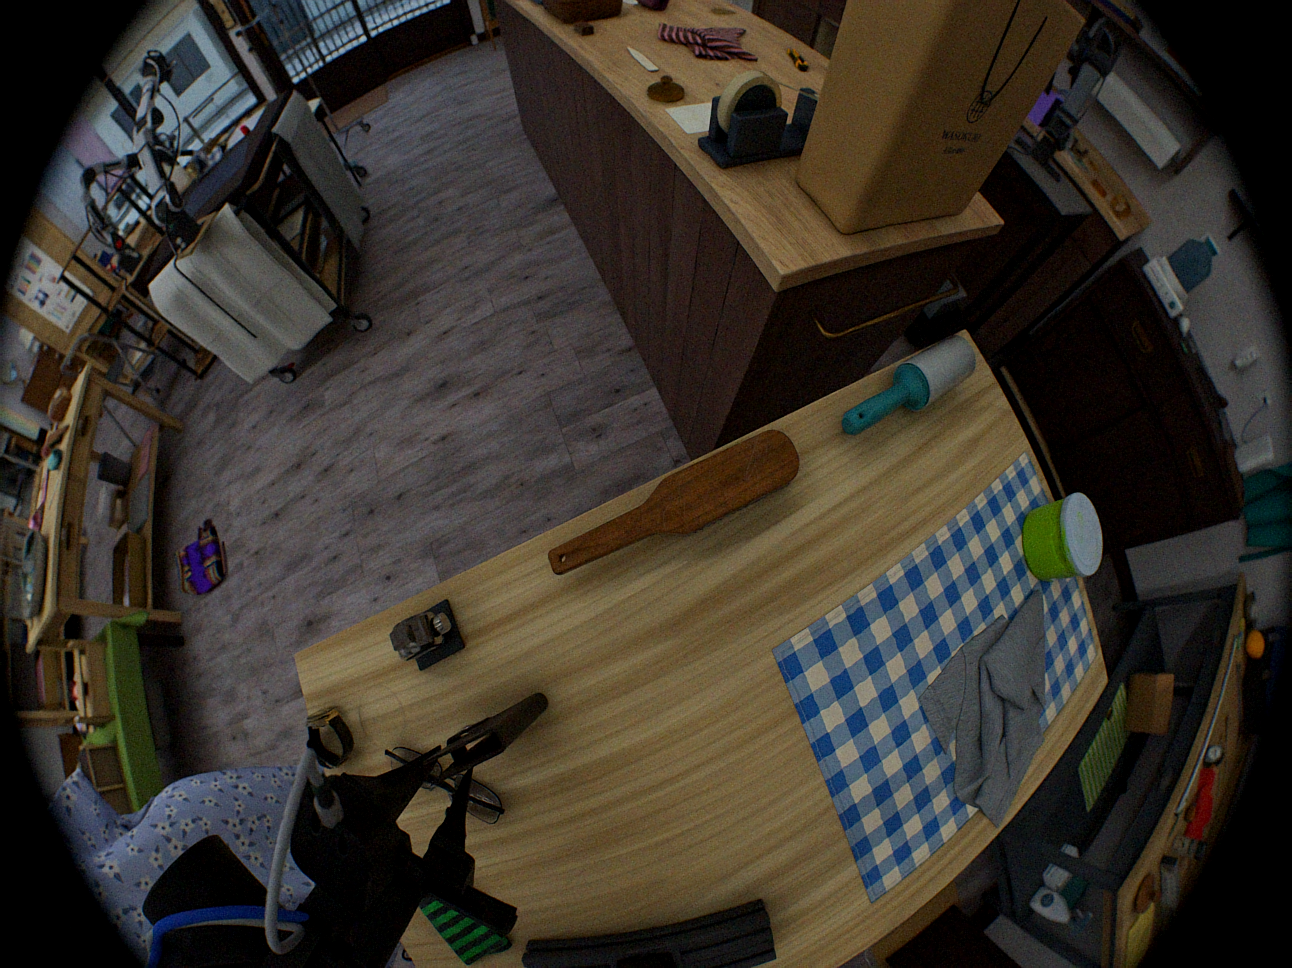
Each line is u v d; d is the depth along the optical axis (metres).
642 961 0.225
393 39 2.056
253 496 1.272
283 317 1.050
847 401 0.413
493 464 1.296
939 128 0.280
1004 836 0.705
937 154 0.319
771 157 0.459
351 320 1.366
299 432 1.348
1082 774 0.714
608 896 0.281
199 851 0.070
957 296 1.213
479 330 1.446
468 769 0.236
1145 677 0.681
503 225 1.612
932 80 0.219
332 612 1.155
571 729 0.329
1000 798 0.281
